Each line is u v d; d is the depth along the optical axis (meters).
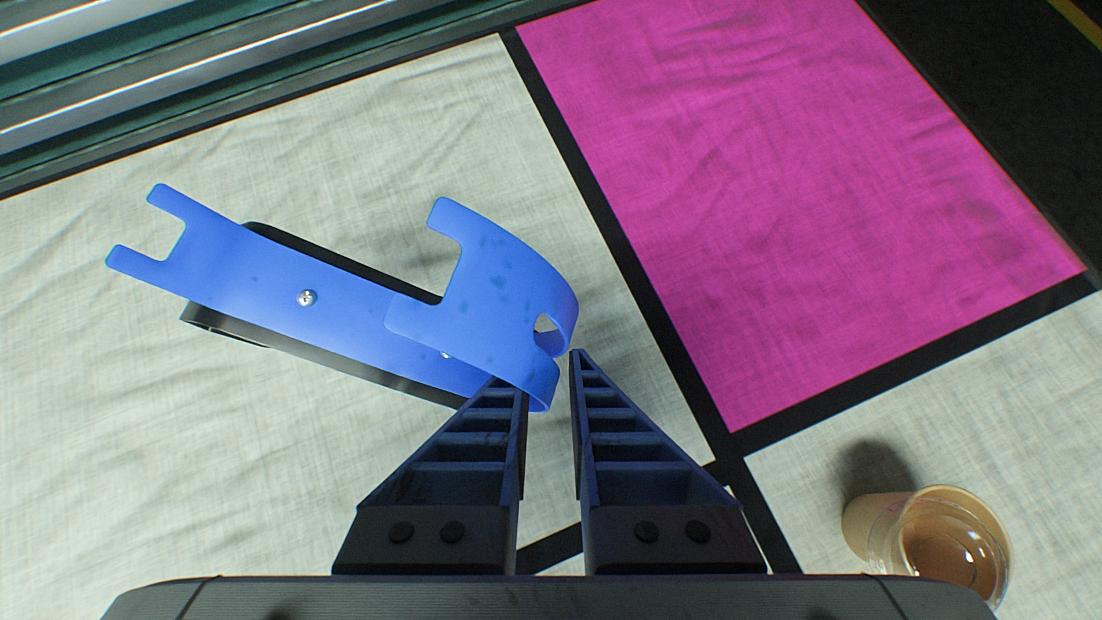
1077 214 1.144
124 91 0.429
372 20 0.466
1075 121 1.236
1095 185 1.170
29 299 0.358
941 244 0.357
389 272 0.359
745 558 0.074
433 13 0.515
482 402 0.125
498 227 0.111
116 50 0.421
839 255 0.356
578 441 0.105
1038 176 1.182
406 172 0.388
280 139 0.402
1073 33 1.338
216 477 0.312
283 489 0.309
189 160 0.398
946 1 1.386
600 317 0.343
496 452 0.107
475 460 0.108
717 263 0.356
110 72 0.433
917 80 0.409
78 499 0.309
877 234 0.361
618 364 0.332
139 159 0.399
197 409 0.328
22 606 0.289
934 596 0.061
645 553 0.075
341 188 0.385
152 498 0.309
